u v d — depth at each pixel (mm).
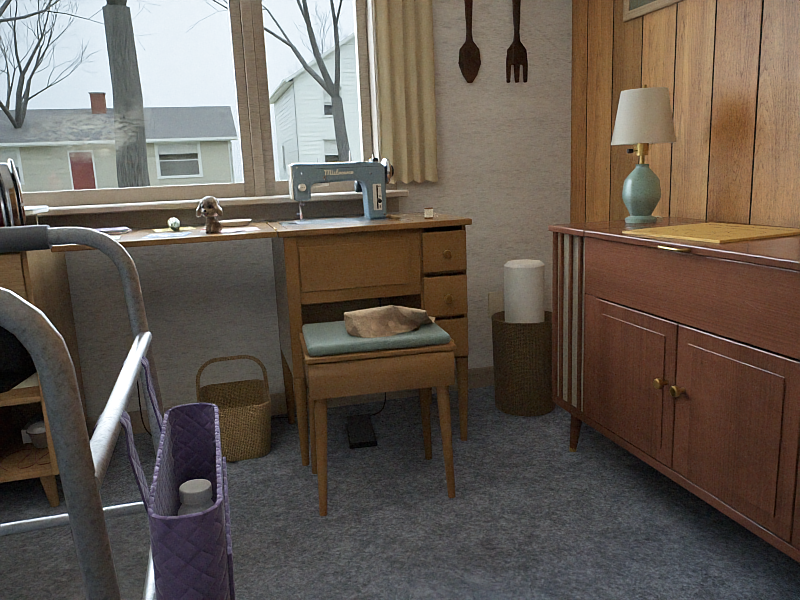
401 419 2530
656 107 1920
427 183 2646
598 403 1917
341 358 1760
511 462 2127
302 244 2036
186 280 2465
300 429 2138
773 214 1813
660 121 1923
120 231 2136
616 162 2484
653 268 1622
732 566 1543
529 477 2021
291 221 2364
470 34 2569
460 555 1633
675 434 1597
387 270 2119
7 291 491
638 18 2285
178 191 2489
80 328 2395
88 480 519
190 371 2527
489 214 2741
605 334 1843
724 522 1728
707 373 1467
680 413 1572
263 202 2401
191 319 2494
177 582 652
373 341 1786
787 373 1261
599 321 1872
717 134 1983
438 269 2150
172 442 944
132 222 2366
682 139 2130
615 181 2501
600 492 1911
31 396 1873
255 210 2473
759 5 1793
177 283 2458
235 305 2529
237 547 1710
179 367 2514
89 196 2411
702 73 2019
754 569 1528
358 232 2076
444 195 2674
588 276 1909
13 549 1746
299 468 2150
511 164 2728
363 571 1585
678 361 1562
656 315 1643
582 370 2009
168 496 840
